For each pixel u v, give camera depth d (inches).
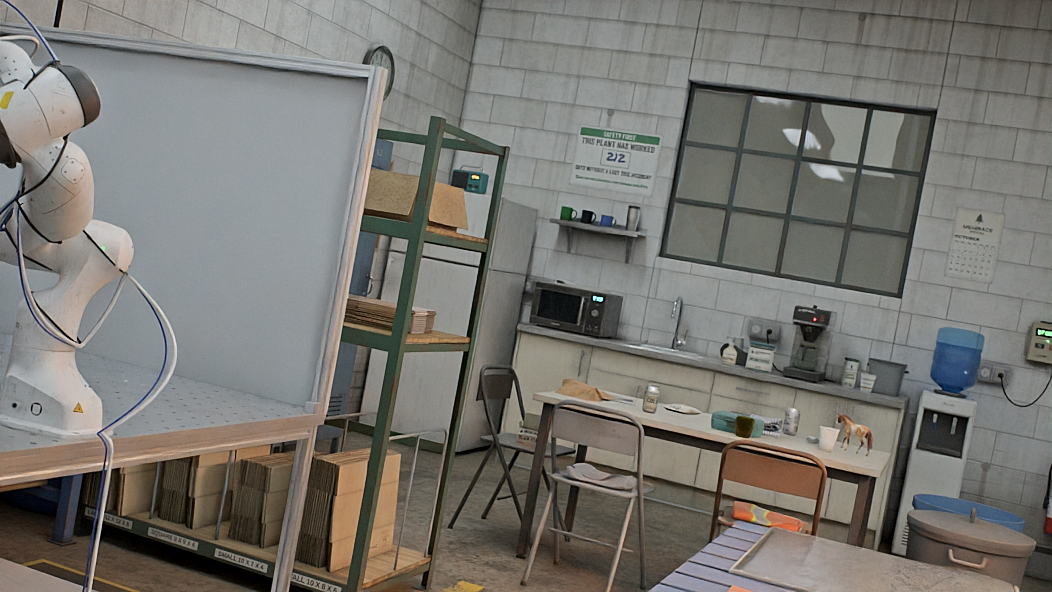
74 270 80.85
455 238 157.63
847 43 283.29
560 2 310.88
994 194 269.82
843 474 180.08
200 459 161.52
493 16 317.82
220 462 166.11
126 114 119.89
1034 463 264.47
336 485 153.19
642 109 301.49
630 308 300.60
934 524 171.88
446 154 315.95
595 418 178.74
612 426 177.82
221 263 115.16
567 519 222.12
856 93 282.07
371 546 163.71
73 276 80.84
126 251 82.44
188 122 117.15
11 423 79.02
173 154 117.65
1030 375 265.51
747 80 291.86
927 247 274.77
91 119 73.91
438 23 297.59
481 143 159.96
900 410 253.82
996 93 270.48
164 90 118.33
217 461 165.38
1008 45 269.90
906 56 278.14
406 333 148.40
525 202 312.29
